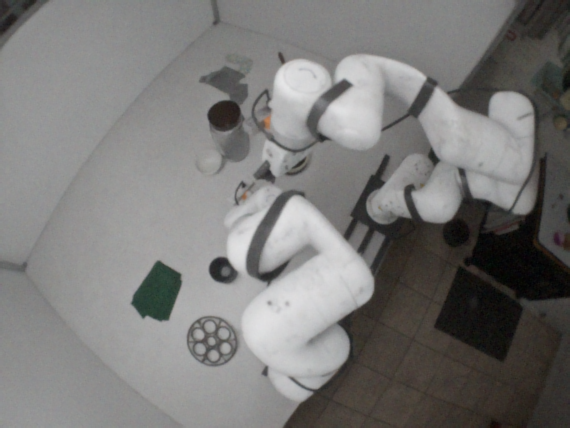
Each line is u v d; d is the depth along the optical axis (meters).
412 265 1.799
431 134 0.368
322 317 0.305
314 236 0.366
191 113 1.087
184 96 1.116
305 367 0.306
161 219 0.954
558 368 1.353
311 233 0.371
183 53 1.202
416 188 0.628
